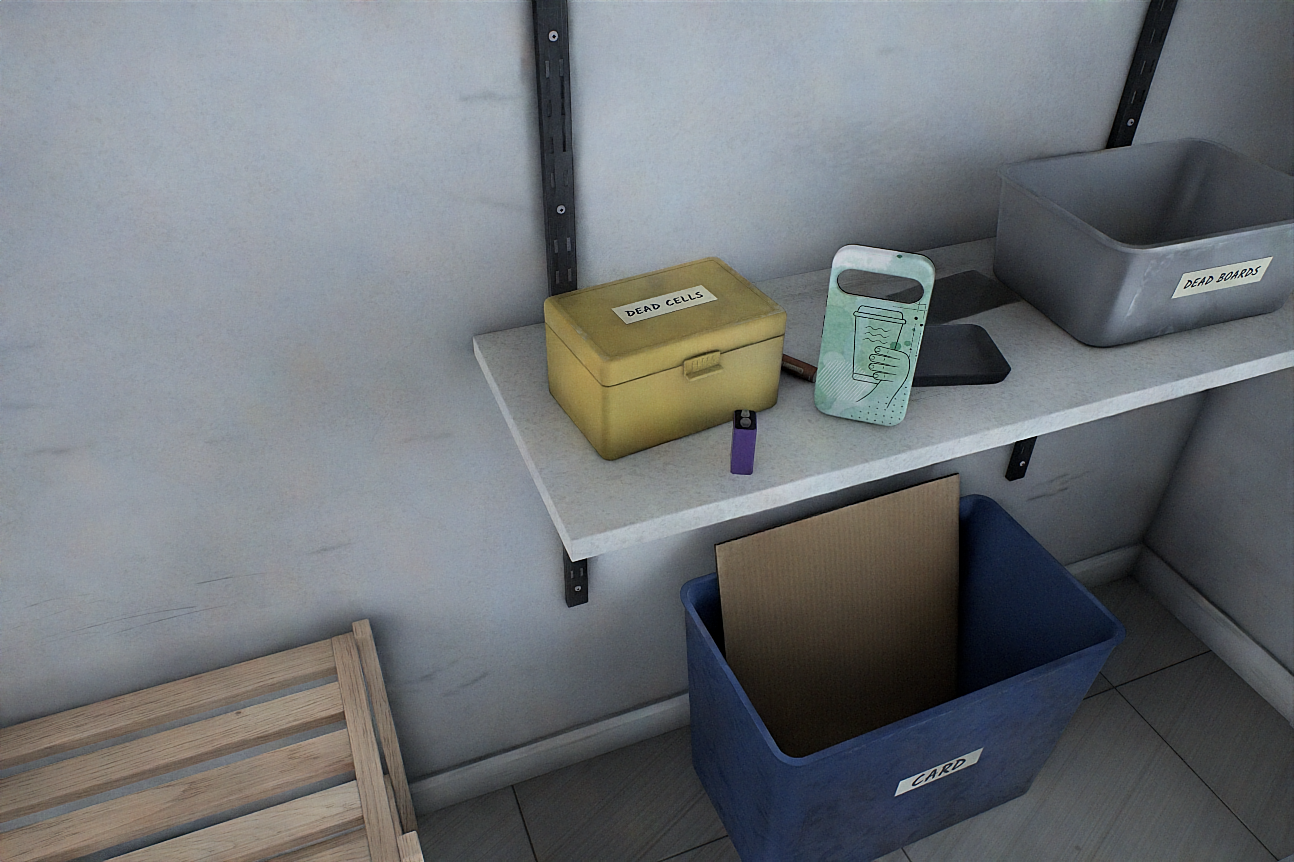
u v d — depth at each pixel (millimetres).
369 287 861
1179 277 893
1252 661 1494
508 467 1039
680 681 1383
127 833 878
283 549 988
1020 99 1018
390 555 1046
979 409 847
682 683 1388
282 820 887
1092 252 883
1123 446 1473
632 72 840
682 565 1240
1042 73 1010
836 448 800
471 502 1047
